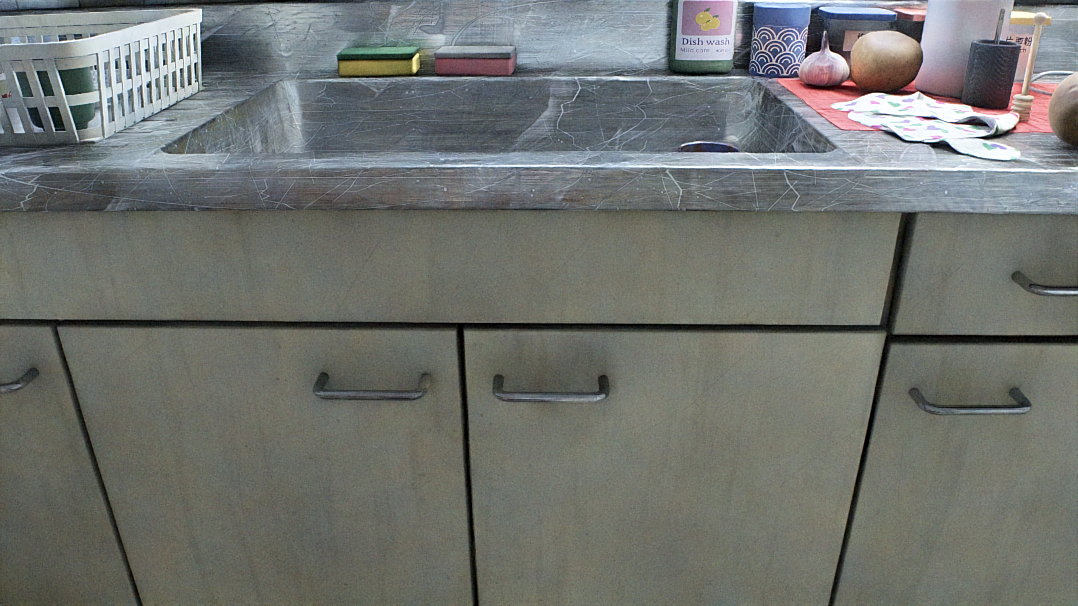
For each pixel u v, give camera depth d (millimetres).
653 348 747
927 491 809
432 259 718
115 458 825
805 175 655
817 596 875
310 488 832
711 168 657
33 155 738
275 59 1141
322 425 797
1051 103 734
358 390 740
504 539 852
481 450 803
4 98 746
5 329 762
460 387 774
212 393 785
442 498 831
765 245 702
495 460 807
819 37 1104
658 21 1103
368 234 710
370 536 857
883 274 710
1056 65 1106
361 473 821
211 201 682
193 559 882
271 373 773
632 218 695
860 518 826
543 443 797
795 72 1055
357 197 676
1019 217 680
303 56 1138
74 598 918
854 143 741
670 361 753
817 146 790
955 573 856
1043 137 767
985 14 889
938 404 764
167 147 767
